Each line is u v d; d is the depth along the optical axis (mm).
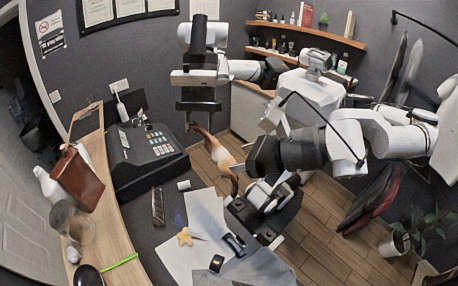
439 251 495
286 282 432
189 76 281
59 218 226
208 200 708
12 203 427
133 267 287
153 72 1176
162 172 718
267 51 1392
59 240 883
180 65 1299
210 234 593
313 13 985
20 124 871
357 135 224
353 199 1467
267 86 712
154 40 1012
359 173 208
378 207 832
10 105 628
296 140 280
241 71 617
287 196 1273
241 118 1910
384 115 338
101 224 354
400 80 664
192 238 570
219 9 1151
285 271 455
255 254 533
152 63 1123
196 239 573
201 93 376
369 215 919
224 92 1826
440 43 301
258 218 1209
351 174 214
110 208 399
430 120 177
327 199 1525
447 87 339
